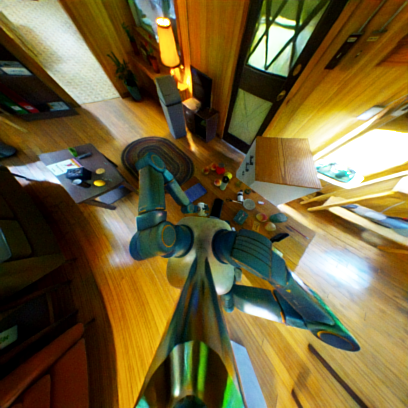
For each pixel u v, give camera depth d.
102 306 1.276
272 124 1.653
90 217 1.679
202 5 1.651
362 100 1.200
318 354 1.144
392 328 1.304
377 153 1.310
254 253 0.285
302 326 0.404
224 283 0.430
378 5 1.038
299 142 1.312
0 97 2.404
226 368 0.051
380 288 1.412
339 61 1.149
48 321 1.156
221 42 1.644
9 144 2.212
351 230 1.653
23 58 2.335
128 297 1.290
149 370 0.057
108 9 2.522
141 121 2.754
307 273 1.414
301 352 1.183
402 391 1.182
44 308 1.190
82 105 2.831
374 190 1.508
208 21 1.664
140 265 1.406
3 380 0.860
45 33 3.863
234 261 0.348
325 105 1.308
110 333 1.204
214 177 1.146
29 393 0.871
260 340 1.184
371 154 1.345
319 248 1.535
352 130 1.308
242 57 1.550
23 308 1.202
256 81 1.552
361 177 1.403
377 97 1.165
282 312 0.417
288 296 0.344
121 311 1.252
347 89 1.207
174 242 0.352
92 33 2.513
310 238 0.887
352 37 1.088
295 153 1.239
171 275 0.442
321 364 1.173
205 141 2.465
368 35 1.082
